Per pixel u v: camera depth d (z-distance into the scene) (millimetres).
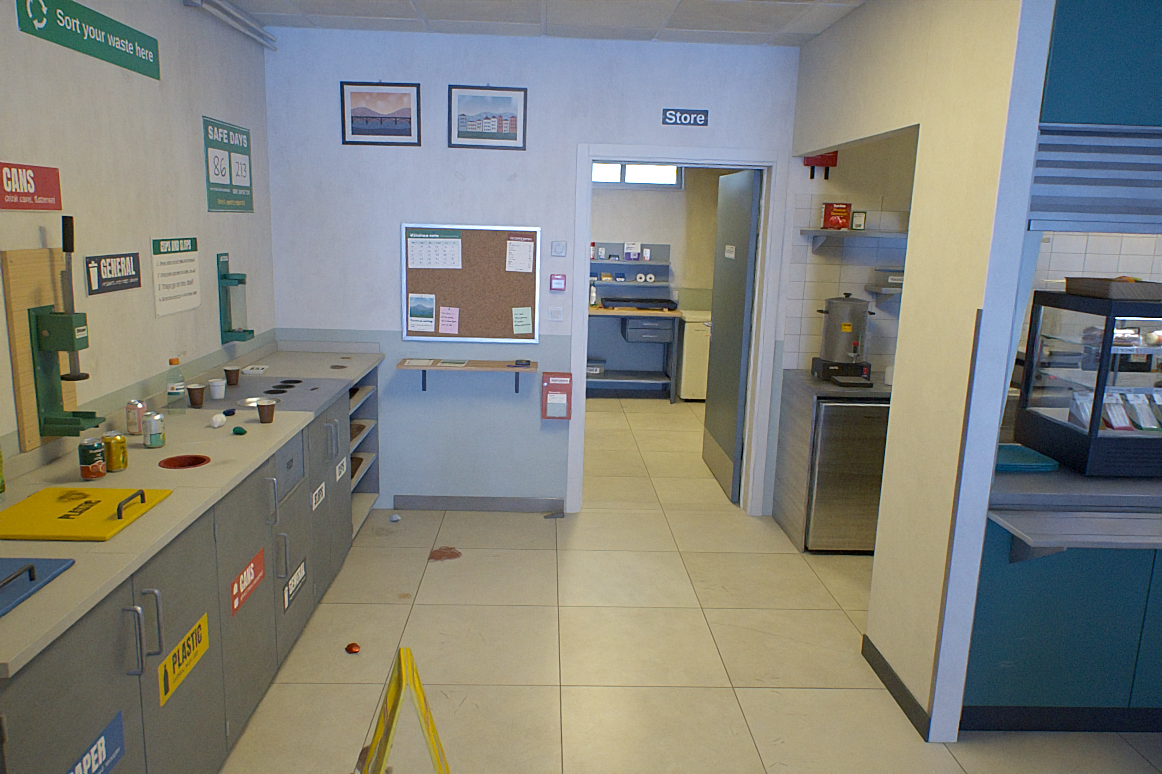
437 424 4890
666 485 5590
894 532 3183
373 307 4745
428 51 4487
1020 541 2721
